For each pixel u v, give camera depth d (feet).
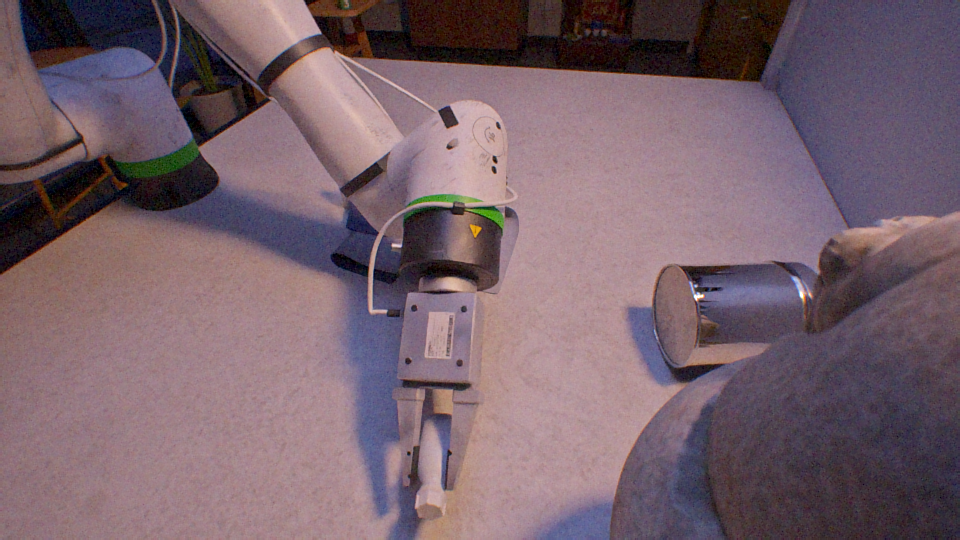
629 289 2.064
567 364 1.769
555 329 1.903
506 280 2.138
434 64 4.514
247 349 1.883
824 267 0.654
